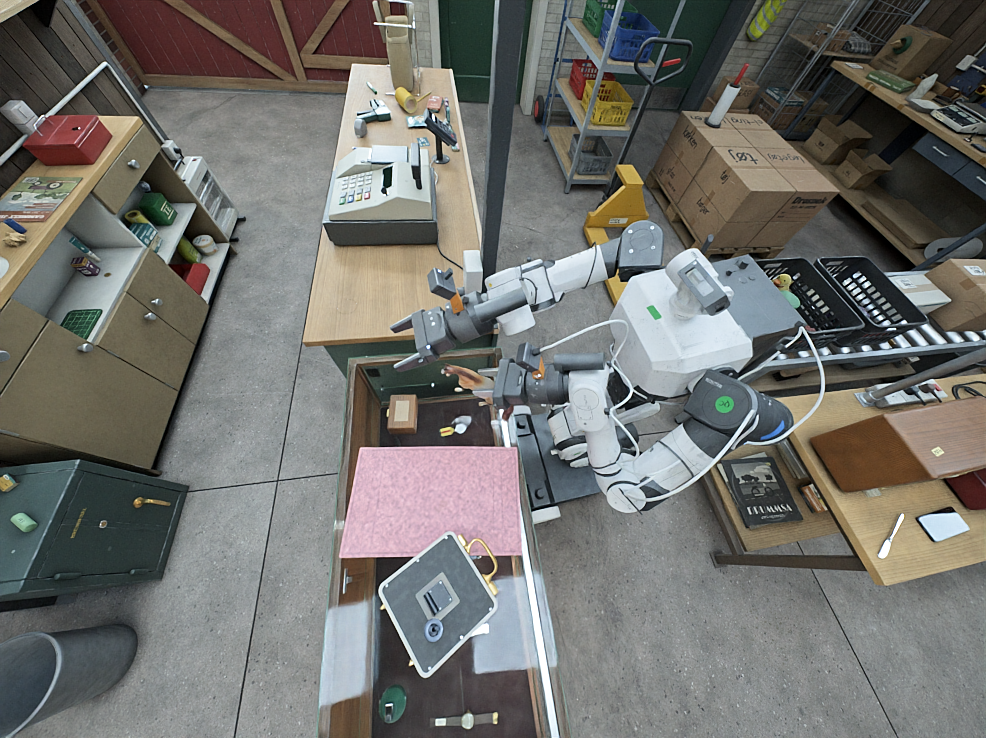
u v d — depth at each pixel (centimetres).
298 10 312.6
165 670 127.2
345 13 319.1
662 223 305.9
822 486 111.1
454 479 86.0
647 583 158.1
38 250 117.0
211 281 210.3
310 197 276.8
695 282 57.5
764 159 251.1
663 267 75.2
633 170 257.1
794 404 125.2
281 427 178.7
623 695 136.7
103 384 135.8
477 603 69.6
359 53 345.9
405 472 85.7
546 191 313.8
